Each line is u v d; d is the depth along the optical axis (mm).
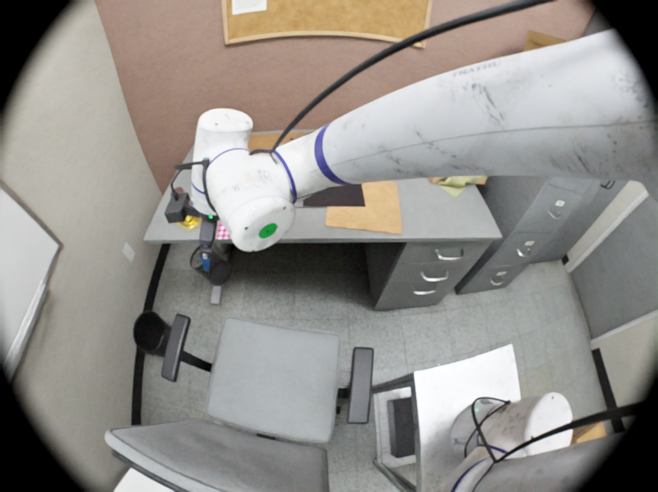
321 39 805
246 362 763
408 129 184
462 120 139
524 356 1148
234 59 836
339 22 725
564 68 60
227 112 369
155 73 771
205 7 570
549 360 1087
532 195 767
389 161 227
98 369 633
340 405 1059
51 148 420
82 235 675
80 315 608
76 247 632
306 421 649
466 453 353
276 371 756
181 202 463
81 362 536
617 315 875
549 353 1121
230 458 304
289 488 230
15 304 284
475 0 534
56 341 430
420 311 1394
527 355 1148
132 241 1119
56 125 416
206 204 431
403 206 879
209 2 554
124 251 1030
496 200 1042
